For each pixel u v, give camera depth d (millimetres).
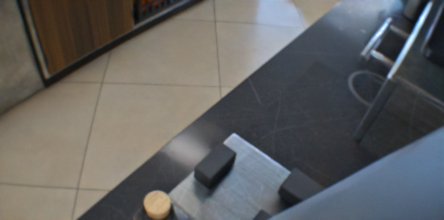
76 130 1440
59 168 1301
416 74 305
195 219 286
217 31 2059
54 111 1493
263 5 2344
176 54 1866
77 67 1684
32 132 1397
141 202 297
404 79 297
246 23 2159
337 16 563
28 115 1456
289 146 361
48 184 1245
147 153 1412
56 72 1521
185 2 2055
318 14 2366
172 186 312
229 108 387
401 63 313
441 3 436
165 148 340
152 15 1890
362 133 364
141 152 1411
